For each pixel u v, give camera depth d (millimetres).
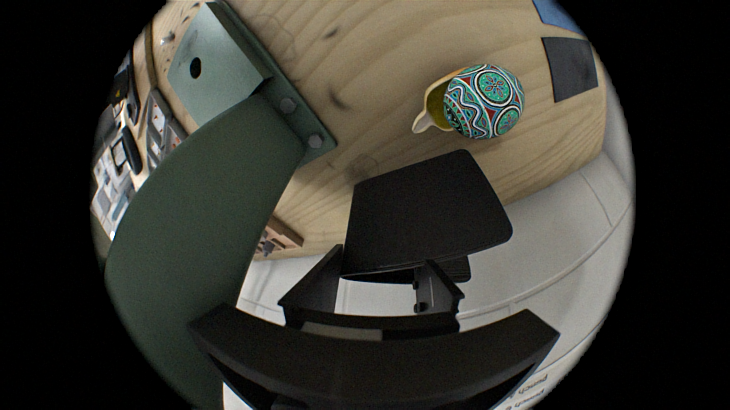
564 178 121
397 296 178
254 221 73
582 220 76
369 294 198
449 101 73
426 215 103
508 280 118
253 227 71
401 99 106
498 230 71
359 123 122
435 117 104
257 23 62
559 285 69
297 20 66
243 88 84
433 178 120
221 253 52
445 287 51
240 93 86
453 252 78
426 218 101
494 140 115
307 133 124
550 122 84
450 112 76
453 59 79
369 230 117
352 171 155
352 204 147
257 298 294
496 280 127
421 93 101
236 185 69
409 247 94
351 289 216
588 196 77
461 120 73
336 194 178
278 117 108
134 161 122
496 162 130
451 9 52
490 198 85
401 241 99
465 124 72
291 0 53
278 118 108
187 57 51
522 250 126
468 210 89
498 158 126
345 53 86
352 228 127
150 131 98
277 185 93
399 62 88
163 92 76
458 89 66
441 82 83
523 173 131
